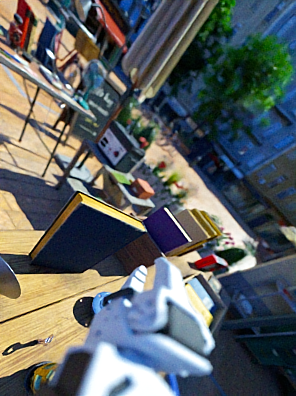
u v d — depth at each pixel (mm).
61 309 346
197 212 572
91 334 114
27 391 242
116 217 243
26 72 968
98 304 365
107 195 2452
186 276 811
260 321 1335
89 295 406
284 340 2185
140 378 71
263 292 2717
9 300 296
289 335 2192
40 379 231
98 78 1179
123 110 2924
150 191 1407
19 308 299
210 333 586
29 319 300
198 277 842
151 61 1319
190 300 626
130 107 2919
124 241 303
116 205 2393
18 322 287
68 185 1682
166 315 77
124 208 1368
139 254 493
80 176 2154
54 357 293
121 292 135
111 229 266
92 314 384
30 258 362
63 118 2412
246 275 2792
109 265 508
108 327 92
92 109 2211
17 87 2505
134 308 91
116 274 506
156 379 75
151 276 620
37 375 234
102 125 2437
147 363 82
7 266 212
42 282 351
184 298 104
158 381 75
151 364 82
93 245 305
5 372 245
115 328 88
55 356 295
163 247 464
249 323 1387
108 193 2402
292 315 1215
